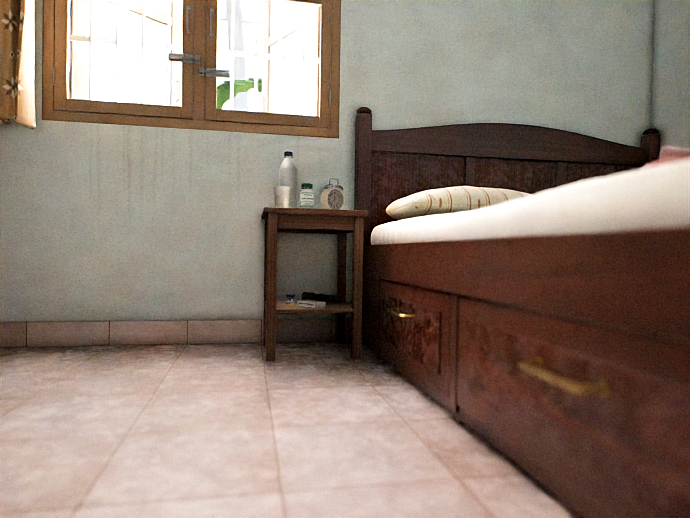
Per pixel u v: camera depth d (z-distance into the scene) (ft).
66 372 5.120
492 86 7.647
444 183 7.346
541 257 2.624
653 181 2.089
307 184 6.013
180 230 6.794
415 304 4.594
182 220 6.797
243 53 6.964
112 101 6.618
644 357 1.951
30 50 6.150
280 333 7.045
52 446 3.194
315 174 7.140
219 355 6.089
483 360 3.258
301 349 6.556
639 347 1.977
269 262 5.796
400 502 2.547
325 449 3.220
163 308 6.767
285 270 7.078
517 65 7.722
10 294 6.403
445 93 7.501
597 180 2.519
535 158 7.574
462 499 2.589
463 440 3.418
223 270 6.912
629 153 7.888
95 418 3.738
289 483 2.736
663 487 1.842
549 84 7.832
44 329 6.456
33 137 6.427
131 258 6.678
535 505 2.540
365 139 7.025
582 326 2.315
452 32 7.508
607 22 8.015
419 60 7.415
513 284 2.897
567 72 7.890
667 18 7.911
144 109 6.691
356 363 5.772
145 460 3.005
